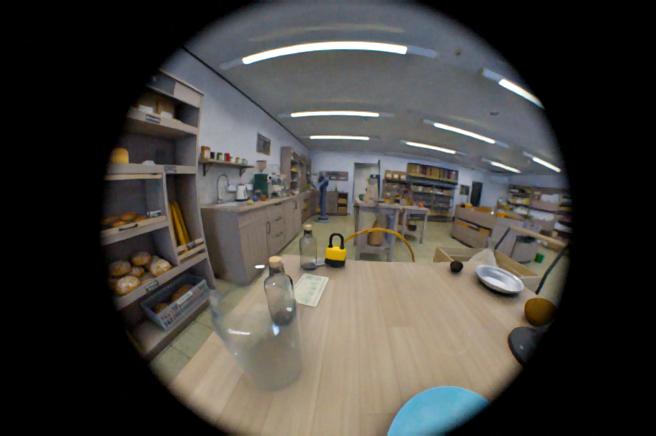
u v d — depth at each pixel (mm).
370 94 1795
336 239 3229
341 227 4164
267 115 2420
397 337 168
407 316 204
